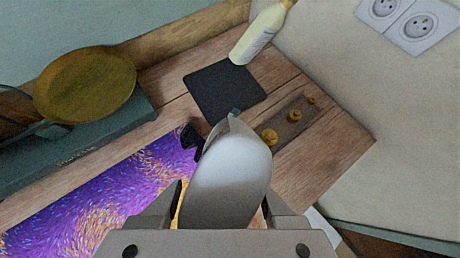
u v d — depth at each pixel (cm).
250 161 11.6
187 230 8.6
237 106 49.6
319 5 43.1
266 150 11.8
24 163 36.2
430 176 43.9
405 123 41.9
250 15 64.6
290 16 51.3
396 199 56.4
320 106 51.5
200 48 58.0
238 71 54.6
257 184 11.8
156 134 45.4
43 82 33.1
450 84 32.1
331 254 7.9
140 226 10.0
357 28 39.2
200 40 59.8
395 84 39.2
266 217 12.4
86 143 38.5
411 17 30.8
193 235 8.4
